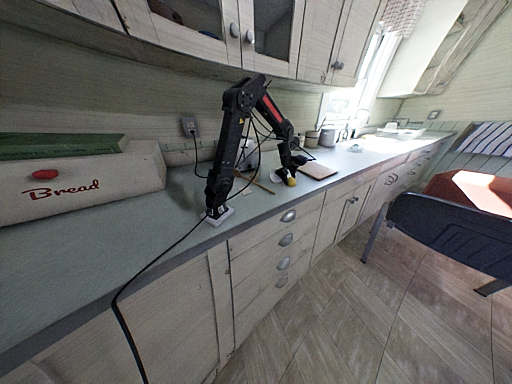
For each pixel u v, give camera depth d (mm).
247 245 529
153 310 407
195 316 511
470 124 2029
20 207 438
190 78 724
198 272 447
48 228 434
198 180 664
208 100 797
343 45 813
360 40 886
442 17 1495
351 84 986
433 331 969
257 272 640
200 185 622
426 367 863
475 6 1596
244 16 508
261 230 547
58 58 555
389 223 1003
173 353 510
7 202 428
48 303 294
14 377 304
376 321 952
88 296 292
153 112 694
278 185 641
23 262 361
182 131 781
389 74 1758
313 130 1306
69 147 446
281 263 735
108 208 491
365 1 801
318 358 818
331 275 1124
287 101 1109
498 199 1257
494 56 1902
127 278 308
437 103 2166
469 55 1989
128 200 526
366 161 984
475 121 2006
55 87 568
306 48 686
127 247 365
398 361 856
